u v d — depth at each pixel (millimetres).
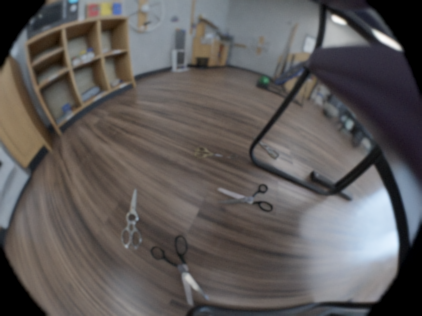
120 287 122
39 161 241
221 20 2168
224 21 2333
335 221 276
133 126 555
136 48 993
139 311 84
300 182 401
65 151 371
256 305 124
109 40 575
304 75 166
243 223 305
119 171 368
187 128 575
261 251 245
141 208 299
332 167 526
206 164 438
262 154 509
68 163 331
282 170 434
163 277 181
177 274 194
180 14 1072
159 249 232
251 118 735
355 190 395
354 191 389
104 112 665
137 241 233
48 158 299
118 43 626
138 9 499
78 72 494
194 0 929
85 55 351
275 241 263
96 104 731
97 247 178
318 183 423
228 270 211
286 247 245
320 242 230
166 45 1413
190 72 1782
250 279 189
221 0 1382
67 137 448
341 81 50
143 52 1141
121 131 521
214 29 2240
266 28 2094
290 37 1241
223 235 279
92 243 179
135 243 228
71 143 419
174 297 144
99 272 127
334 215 297
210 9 1461
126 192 322
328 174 475
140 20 672
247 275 198
